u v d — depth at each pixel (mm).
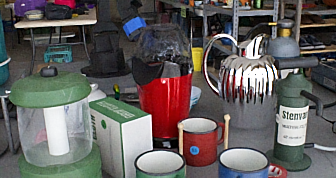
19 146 859
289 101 688
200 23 7449
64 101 516
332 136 859
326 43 3458
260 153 628
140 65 810
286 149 719
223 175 597
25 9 3736
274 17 3133
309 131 889
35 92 508
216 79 3681
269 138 859
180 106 810
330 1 3655
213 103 1103
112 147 685
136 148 675
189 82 809
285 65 676
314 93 1163
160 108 801
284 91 686
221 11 3364
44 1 3770
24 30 8215
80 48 5969
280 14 3415
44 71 545
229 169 579
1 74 819
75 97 527
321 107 621
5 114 770
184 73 784
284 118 703
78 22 3389
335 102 1021
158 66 779
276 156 740
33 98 508
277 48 1064
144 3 9391
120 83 1213
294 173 707
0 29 815
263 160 623
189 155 736
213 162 749
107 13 1306
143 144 684
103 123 691
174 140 830
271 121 956
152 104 803
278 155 735
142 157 634
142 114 682
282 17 3418
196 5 4472
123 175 677
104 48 1335
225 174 592
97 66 1321
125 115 680
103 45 1330
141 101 826
